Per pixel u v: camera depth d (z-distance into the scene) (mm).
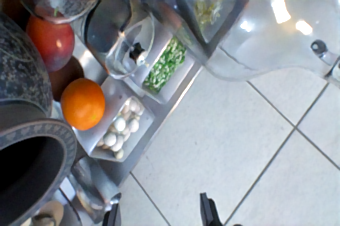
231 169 549
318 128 518
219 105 574
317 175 507
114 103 427
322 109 521
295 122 530
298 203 508
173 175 579
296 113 532
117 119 448
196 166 568
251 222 525
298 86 538
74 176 464
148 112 566
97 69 412
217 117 572
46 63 273
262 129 544
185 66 562
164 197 577
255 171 536
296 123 530
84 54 372
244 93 564
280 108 541
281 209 514
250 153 544
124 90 430
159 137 599
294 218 507
